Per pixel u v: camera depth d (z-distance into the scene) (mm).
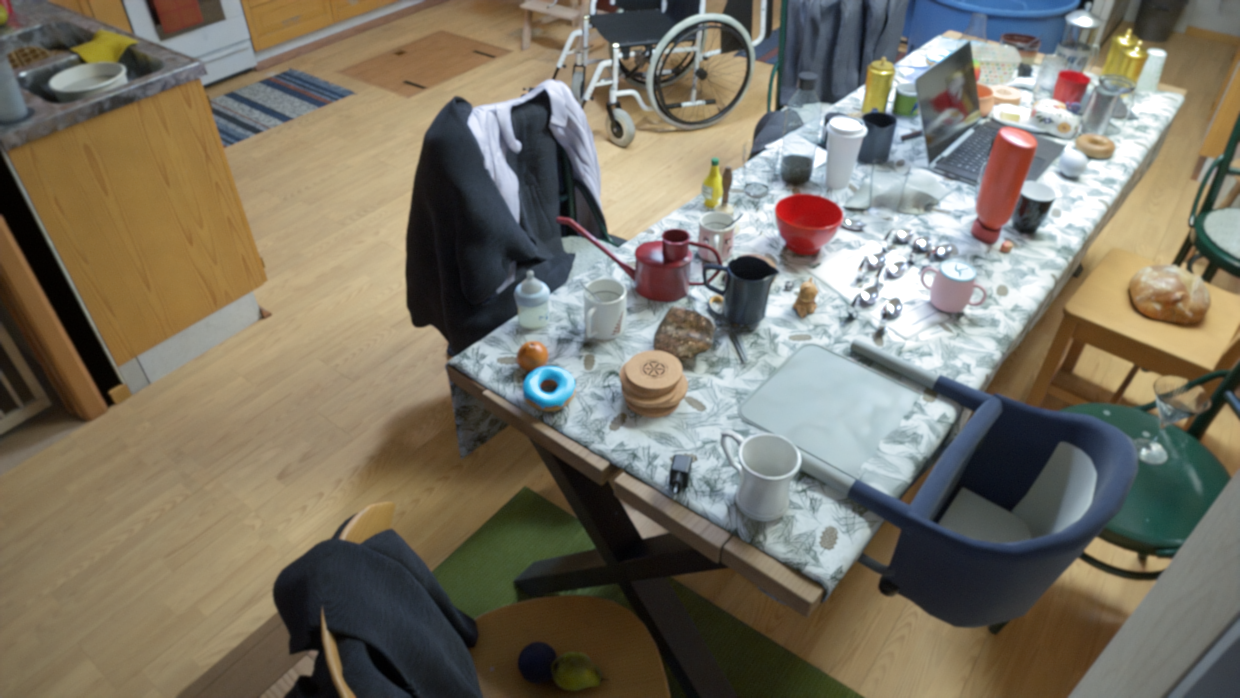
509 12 5272
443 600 1345
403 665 1134
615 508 1657
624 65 4226
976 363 1534
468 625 1412
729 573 2075
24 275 2170
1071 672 1861
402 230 3303
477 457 2378
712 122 3958
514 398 1480
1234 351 1908
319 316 2884
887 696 1823
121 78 2336
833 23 2904
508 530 2176
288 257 3166
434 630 1241
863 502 1273
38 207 2139
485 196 2009
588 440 1402
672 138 3894
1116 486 1146
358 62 4663
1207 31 4902
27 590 2039
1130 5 5097
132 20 3897
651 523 2195
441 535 2170
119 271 2391
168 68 2306
